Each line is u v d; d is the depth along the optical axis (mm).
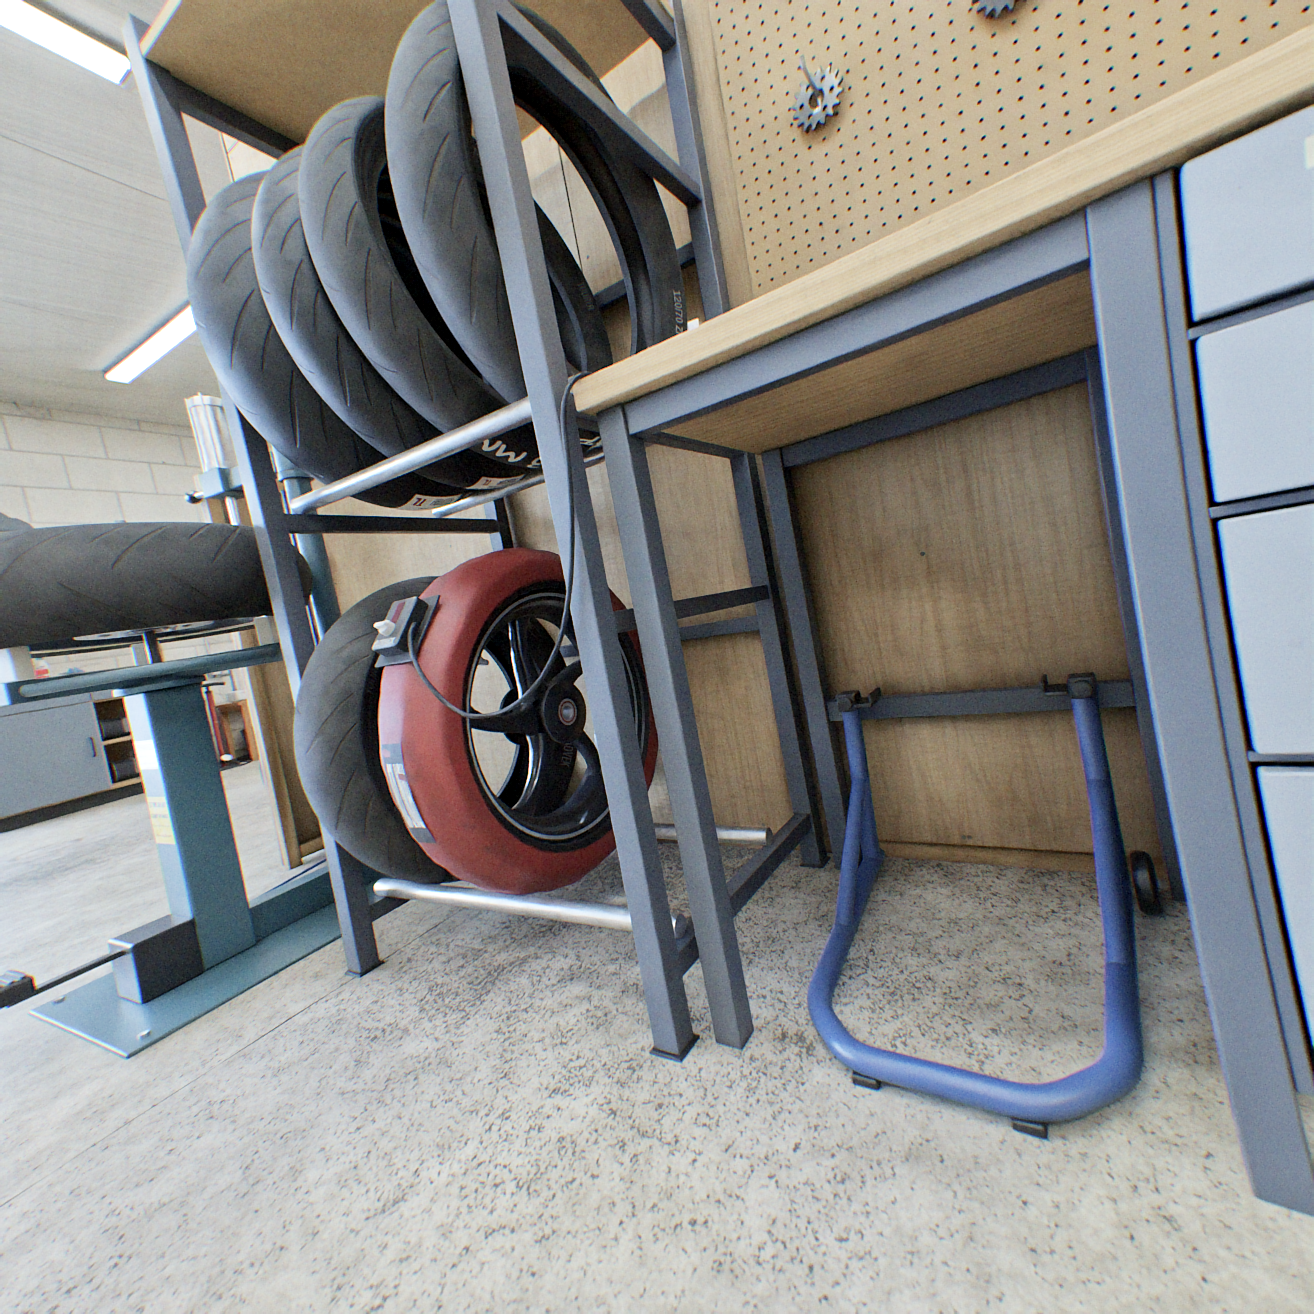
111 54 2102
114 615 1158
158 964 1316
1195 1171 619
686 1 1286
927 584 1194
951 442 1142
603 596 844
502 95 809
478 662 1054
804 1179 663
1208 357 511
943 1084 710
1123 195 537
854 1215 621
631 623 896
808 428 1134
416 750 952
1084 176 528
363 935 1250
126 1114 986
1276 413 497
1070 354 998
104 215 2797
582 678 1664
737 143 1255
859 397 997
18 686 1194
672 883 1374
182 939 1350
